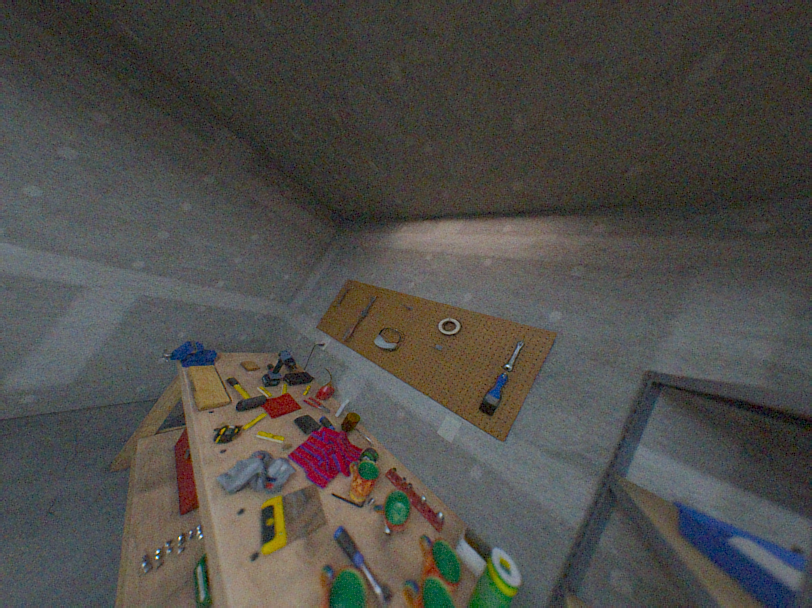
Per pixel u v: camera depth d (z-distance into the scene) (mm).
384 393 1048
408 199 1338
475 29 506
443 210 1325
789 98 448
